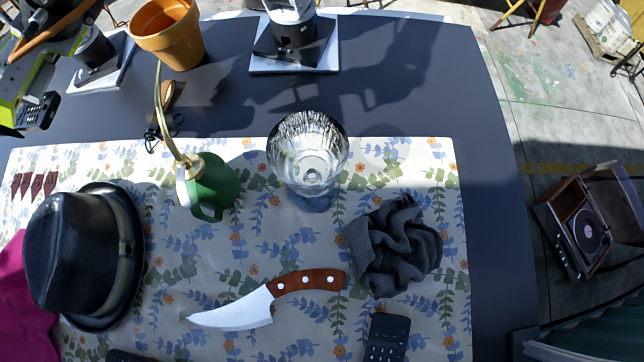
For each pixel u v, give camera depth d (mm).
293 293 355
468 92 483
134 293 340
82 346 304
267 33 498
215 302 346
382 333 318
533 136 1486
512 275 361
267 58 492
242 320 335
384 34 534
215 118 456
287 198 404
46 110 202
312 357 323
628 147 1486
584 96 1639
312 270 351
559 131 1507
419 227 383
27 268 238
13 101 108
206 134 444
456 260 371
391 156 431
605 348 645
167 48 409
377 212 368
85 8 106
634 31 1980
